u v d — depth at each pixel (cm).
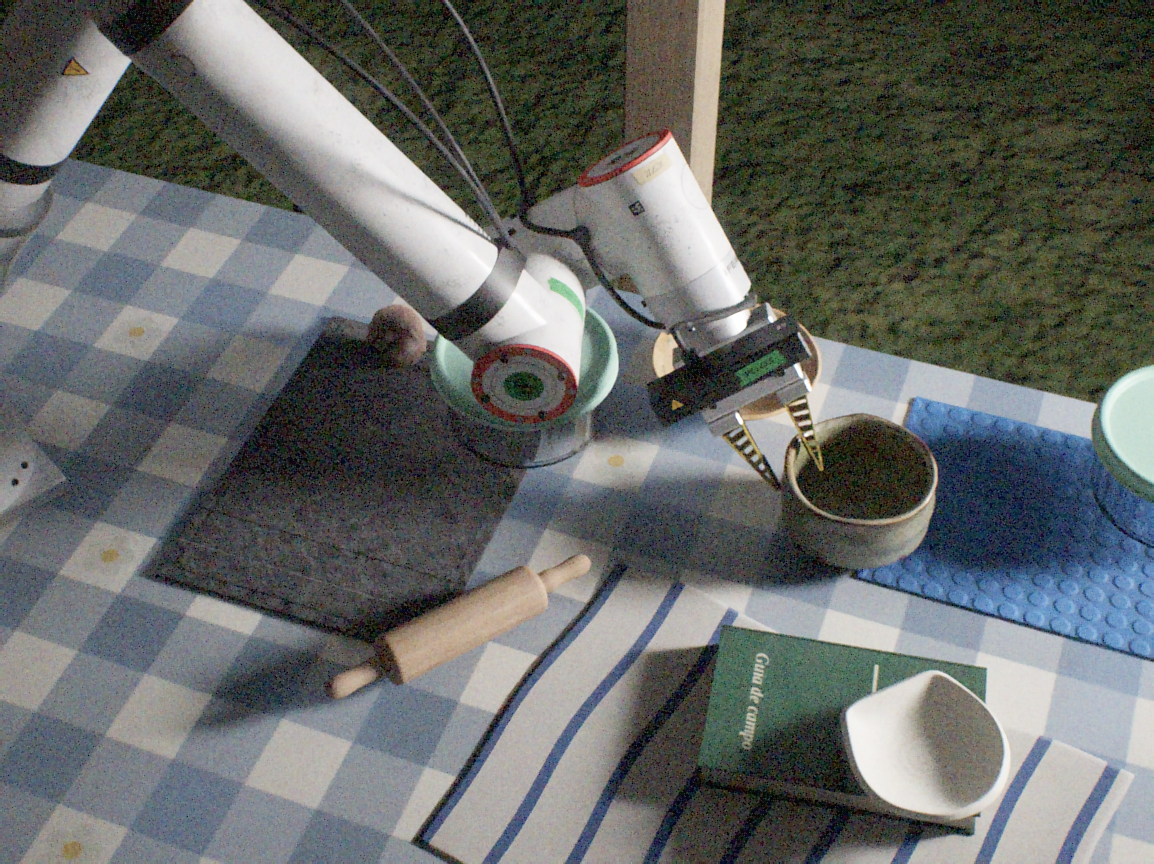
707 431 144.8
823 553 131.3
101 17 103.4
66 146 129.1
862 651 124.9
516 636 130.0
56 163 130.5
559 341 120.0
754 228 285.0
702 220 124.3
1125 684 125.5
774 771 117.8
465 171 117.0
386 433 145.0
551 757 122.2
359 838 118.1
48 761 123.2
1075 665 126.8
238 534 137.4
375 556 135.4
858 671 123.6
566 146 302.4
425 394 148.2
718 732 120.2
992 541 135.1
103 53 120.6
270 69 106.0
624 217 123.4
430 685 127.0
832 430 135.5
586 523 137.9
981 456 141.6
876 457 137.5
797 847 116.6
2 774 122.5
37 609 133.1
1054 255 278.1
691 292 124.9
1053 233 282.1
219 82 104.9
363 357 151.7
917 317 268.4
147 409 148.4
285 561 135.3
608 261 125.9
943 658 127.5
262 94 106.0
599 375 137.1
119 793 121.1
